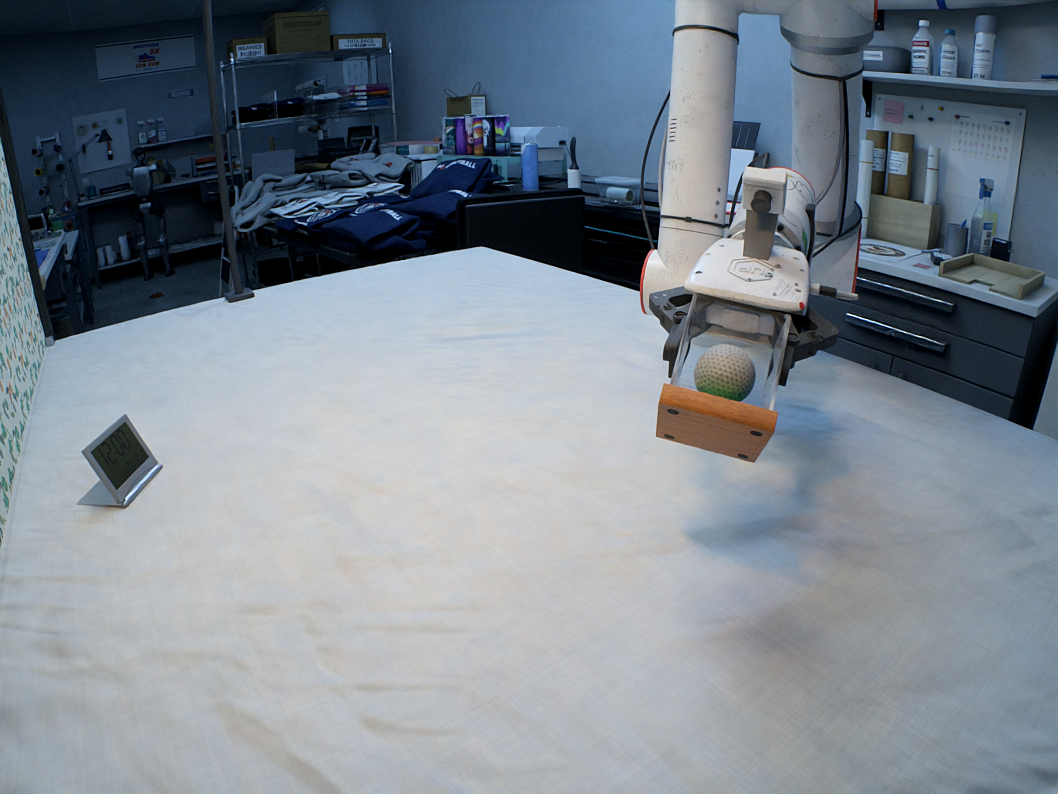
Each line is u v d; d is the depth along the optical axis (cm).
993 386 144.3
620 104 290.6
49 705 36.5
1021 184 158.9
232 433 75.9
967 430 70.6
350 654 43.8
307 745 36.3
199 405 83.8
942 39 163.4
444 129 330.4
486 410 79.9
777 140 229.8
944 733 33.6
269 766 34.5
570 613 47.5
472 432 74.7
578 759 35.6
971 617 42.6
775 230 51.2
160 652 42.7
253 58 380.7
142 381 92.9
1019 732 32.4
